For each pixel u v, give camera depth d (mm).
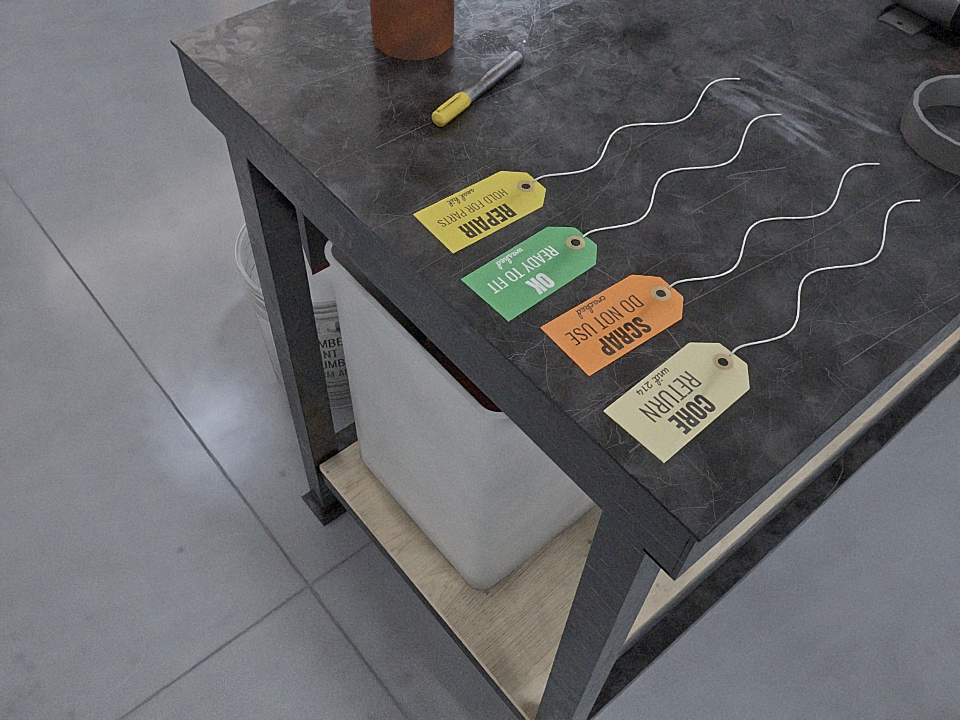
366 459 1503
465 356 747
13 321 1962
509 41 948
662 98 893
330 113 859
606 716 1476
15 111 2427
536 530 1354
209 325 1974
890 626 1590
